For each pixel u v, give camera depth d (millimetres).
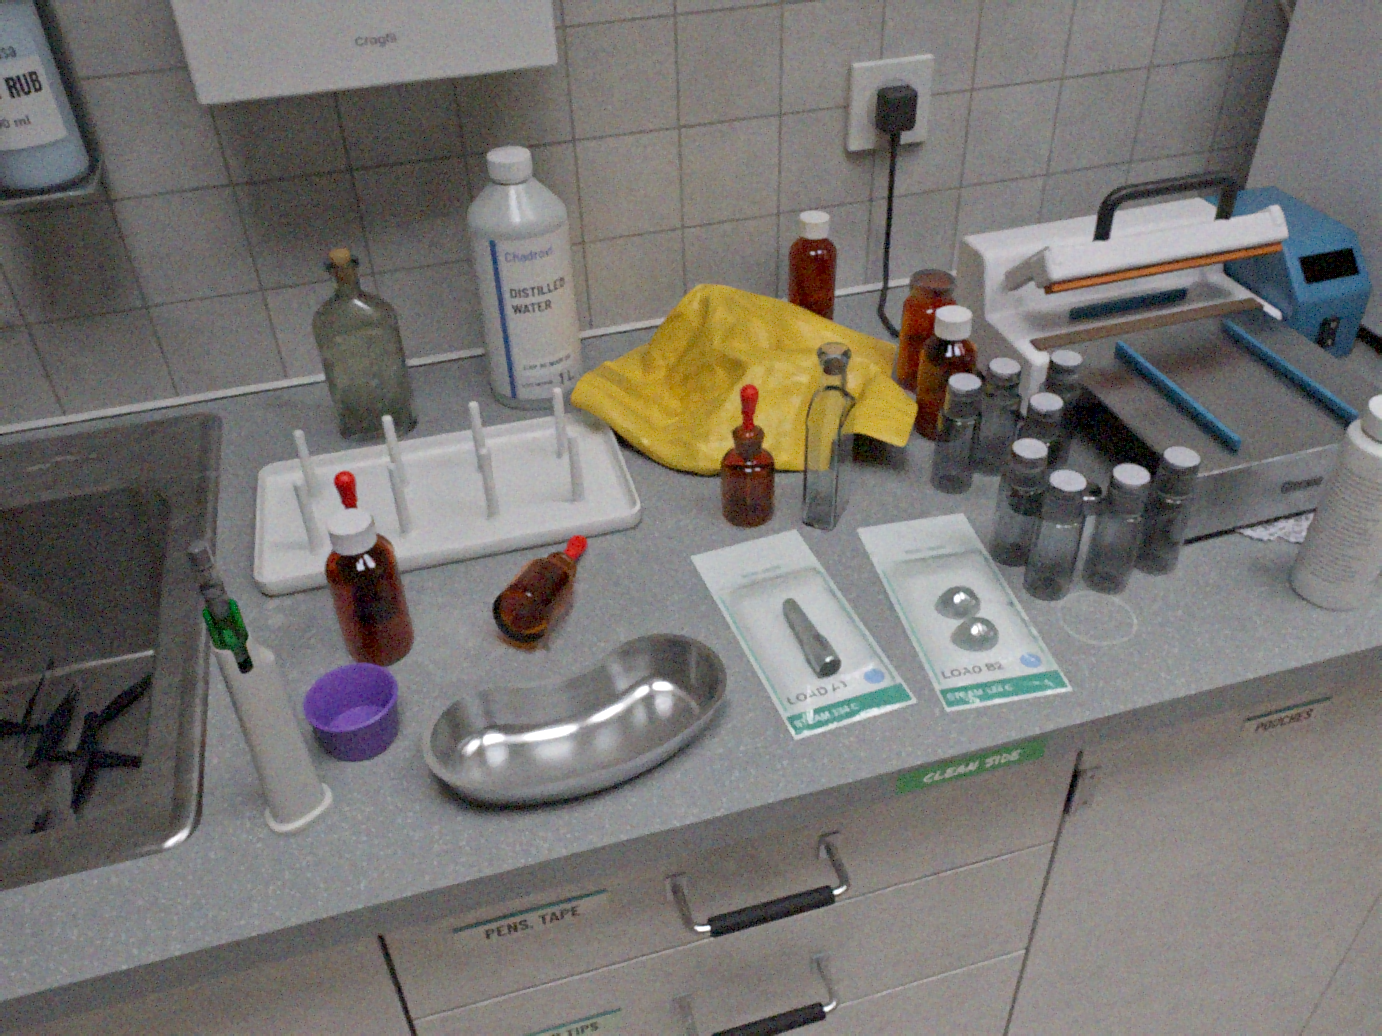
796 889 847
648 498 975
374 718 740
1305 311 1051
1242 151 1291
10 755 1007
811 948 902
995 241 1065
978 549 882
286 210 1034
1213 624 841
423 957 768
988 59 1139
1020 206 1250
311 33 855
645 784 739
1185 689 792
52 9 889
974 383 918
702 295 1080
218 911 675
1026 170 1226
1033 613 854
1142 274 994
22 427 1079
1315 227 1072
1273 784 956
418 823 720
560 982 831
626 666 789
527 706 765
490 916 763
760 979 907
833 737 766
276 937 668
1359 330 1164
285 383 1128
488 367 1085
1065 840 915
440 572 907
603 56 1033
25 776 988
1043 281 979
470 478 996
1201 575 882
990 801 851
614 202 1117
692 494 978
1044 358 1007
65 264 1007
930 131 1168
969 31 1117
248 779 750
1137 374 975
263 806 733
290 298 1082
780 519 948
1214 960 1128
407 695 805
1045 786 860
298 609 877
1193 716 806
